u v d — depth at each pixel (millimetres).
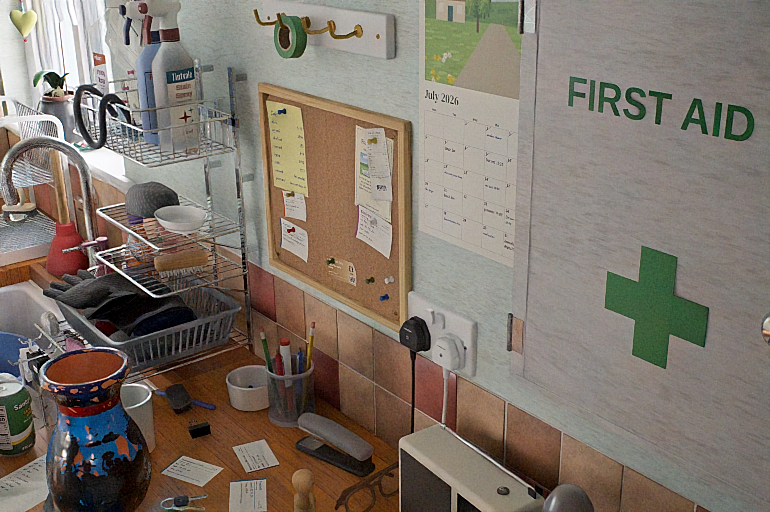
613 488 1160
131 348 1695
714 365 823
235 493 1436
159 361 1704
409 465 1309
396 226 1383
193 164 1892
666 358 862
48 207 2681
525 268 982
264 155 1628
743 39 729
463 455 1279
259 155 1672
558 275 947
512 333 1021
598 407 946
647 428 901
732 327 799
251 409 1659
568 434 1208
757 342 783
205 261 1730
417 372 1432
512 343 1025
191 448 1554
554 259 946
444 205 1291
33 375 1823
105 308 1743
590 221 896
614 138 850
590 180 884
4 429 1509
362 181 1422
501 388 1297
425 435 1327
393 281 1421
